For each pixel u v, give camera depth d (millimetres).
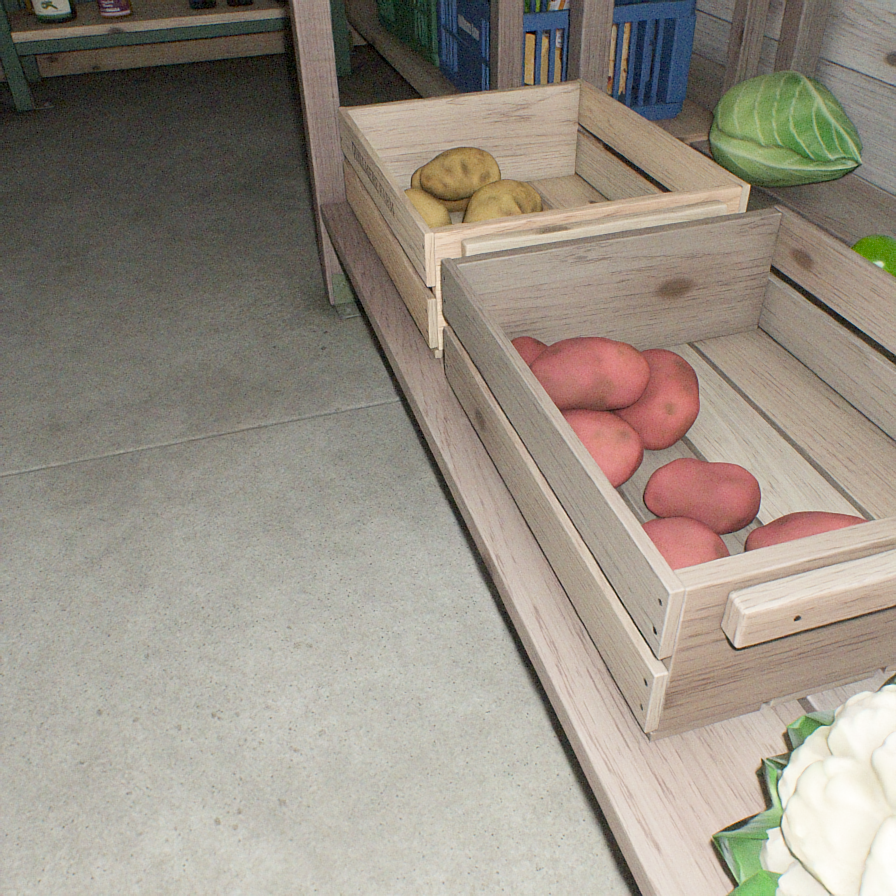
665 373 652
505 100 1031
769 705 490
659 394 640
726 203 781
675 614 409
